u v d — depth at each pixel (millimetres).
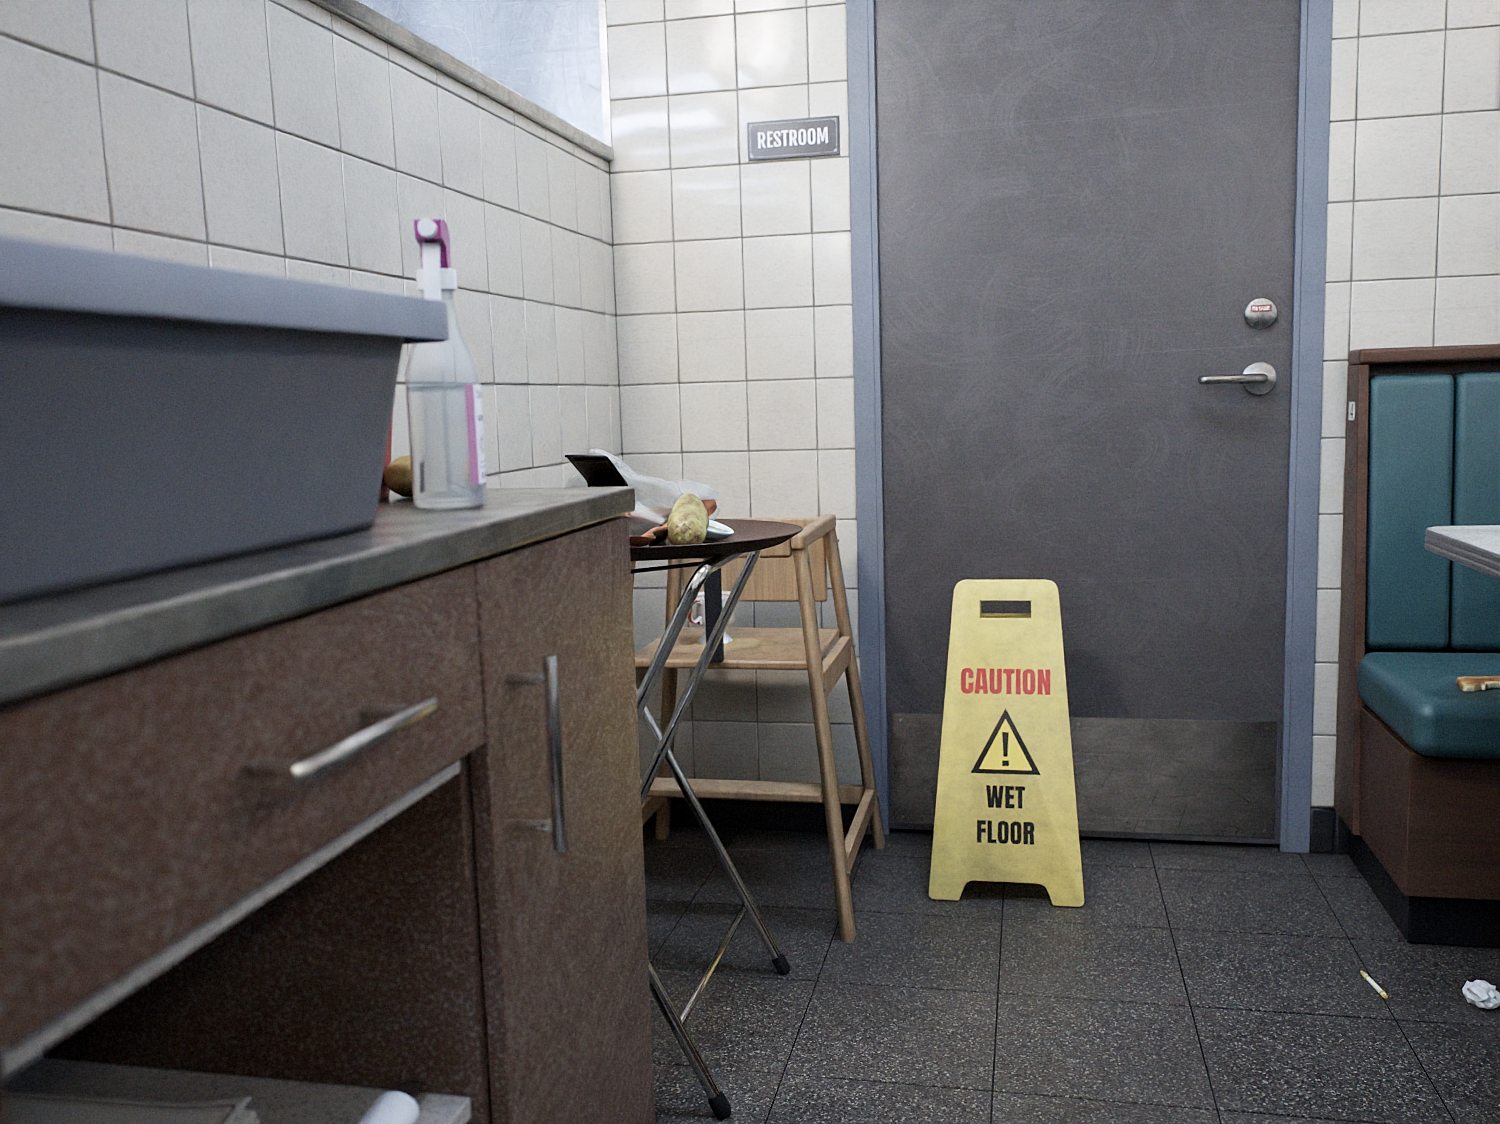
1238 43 2532
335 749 730
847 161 2711
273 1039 1103
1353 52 2481
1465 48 2440
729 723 2939
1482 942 2227
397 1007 1073
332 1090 1087
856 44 2668
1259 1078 1832
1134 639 2733
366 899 1065
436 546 934
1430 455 2454
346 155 1738
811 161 2727
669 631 1714
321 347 880
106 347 677
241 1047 1111
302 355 859
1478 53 2437
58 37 1223
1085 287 2656
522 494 1326
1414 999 2051
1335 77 2494
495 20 2829
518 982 1094
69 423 660
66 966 582
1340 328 2553
